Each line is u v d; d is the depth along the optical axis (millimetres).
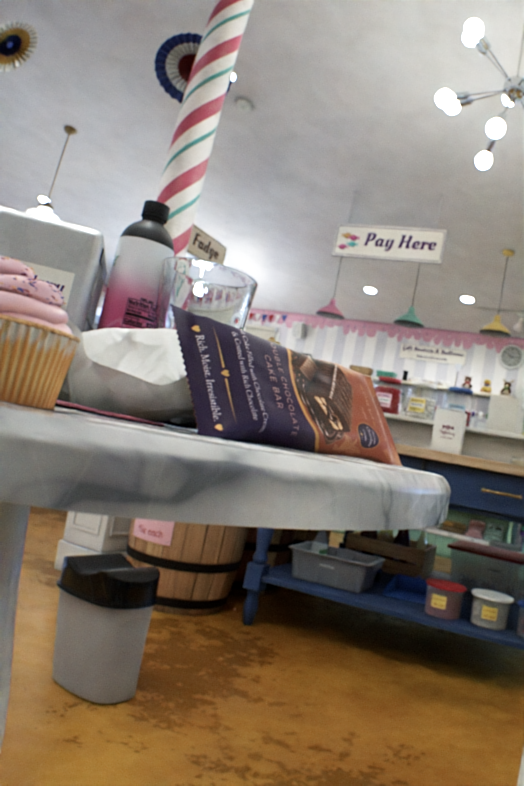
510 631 2273
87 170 6170
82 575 1508
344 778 1373
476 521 5371
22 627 1836
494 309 7212
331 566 2467
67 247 504
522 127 4262
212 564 2421
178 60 3385
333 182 5446
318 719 1687
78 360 349
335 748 1526
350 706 1822
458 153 4688
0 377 222
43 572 2526
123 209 6880
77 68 4565
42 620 1956
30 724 1255
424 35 3674
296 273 7518
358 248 5394
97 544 2595
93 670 1468
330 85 4283
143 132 5317
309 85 4328
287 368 373
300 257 7061
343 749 1528
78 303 506
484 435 2911
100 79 4672
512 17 3392
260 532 2462
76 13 3940
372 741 1607
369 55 3933
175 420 431
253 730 1538
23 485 165
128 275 576
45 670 1572
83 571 1529
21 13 3999
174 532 2370
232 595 2831
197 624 2318
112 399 355
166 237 598
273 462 218
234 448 210
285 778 1320
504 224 5476
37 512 3801
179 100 3409
